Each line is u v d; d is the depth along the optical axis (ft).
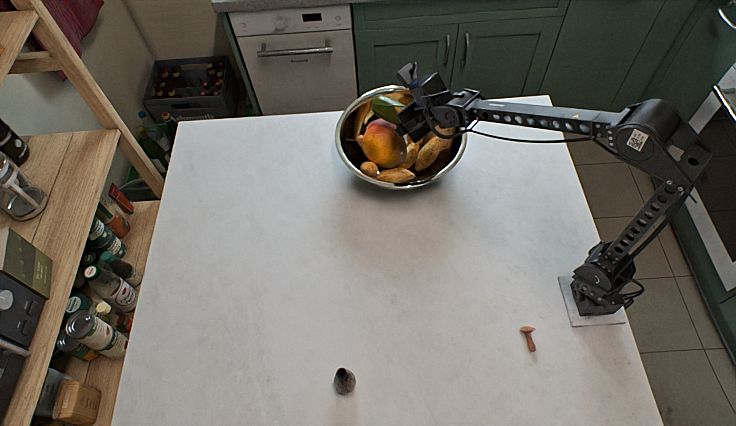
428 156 4.507
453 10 5.727
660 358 5.785
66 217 4.004
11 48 3.199
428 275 4.018
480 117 3.289
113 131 4.517
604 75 6.631
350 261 4.137
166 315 3.979
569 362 3.561
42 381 3.295
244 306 3.976
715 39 5.416
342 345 3.742
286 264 4.163
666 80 6.366
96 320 4.104
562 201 4.333
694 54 5.771
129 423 3.525
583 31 5.998
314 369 3.656
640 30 5.996
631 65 6.503
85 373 4.514
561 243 4.103
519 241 4.139
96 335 4.103
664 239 6.656
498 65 6.462
